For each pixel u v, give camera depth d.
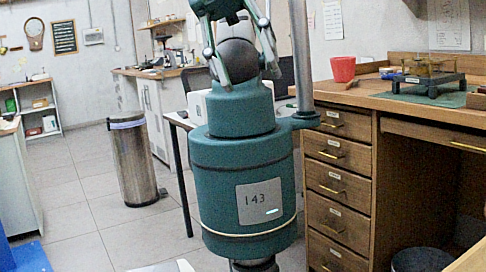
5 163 2.142
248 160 0.950
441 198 1.458
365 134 1.217
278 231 1.026
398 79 1.106
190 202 2.710
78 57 5.599
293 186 1.067
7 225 2.201
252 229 1.000
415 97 1.057
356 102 1.182
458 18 1.385
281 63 1.970
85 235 2.324
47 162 4.070
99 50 5.740
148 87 3.352
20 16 5.036
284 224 1.037
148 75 3.217
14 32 5.040
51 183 3.361
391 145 1.222
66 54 5.484
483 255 0.288
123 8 5.791
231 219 0.999
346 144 1.309
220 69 0.594
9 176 2.167
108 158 3.992
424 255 1.350
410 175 1.309
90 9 5.540
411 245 1.409
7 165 2.150
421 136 1.015
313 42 2.243
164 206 2.680
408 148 1.273
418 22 1.568
